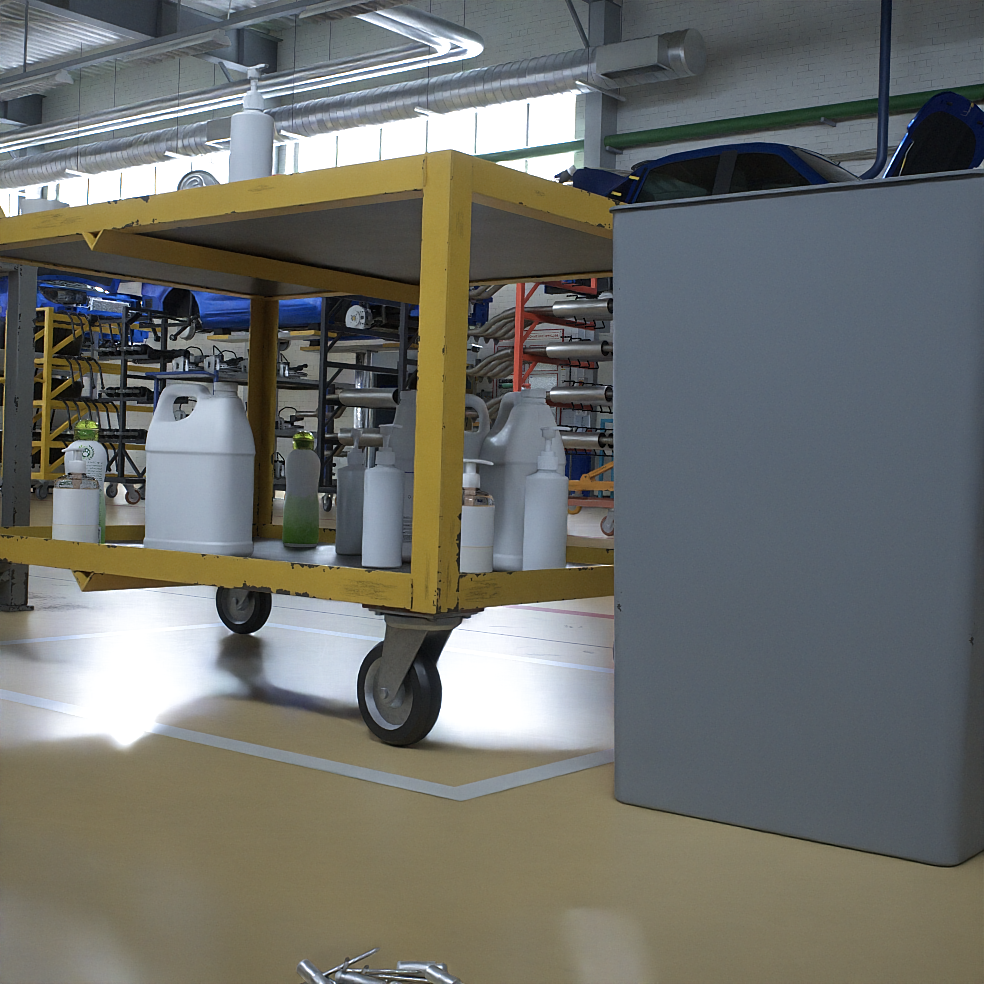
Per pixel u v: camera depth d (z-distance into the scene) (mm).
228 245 2374
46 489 11787
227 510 2364
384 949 1104
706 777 1546
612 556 2570
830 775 1455
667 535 1571
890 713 1414
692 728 1556
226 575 2042
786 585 1483
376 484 2297
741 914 1221
